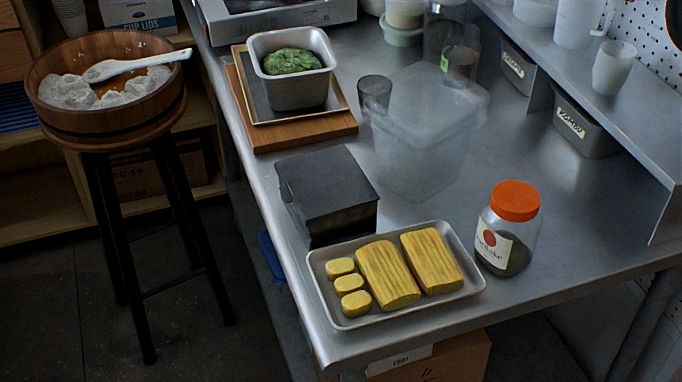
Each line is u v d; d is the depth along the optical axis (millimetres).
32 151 2448
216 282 1968
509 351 1743
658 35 1226
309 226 1070
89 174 1759
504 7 1433
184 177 1705
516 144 1317
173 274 2259
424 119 1377
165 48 1613
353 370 1048
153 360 2000
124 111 1420
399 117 1383
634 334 1377
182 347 2051
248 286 2220
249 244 2019
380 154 1297
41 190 2404
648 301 1308
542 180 1241
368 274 1045
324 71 1282
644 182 1236
